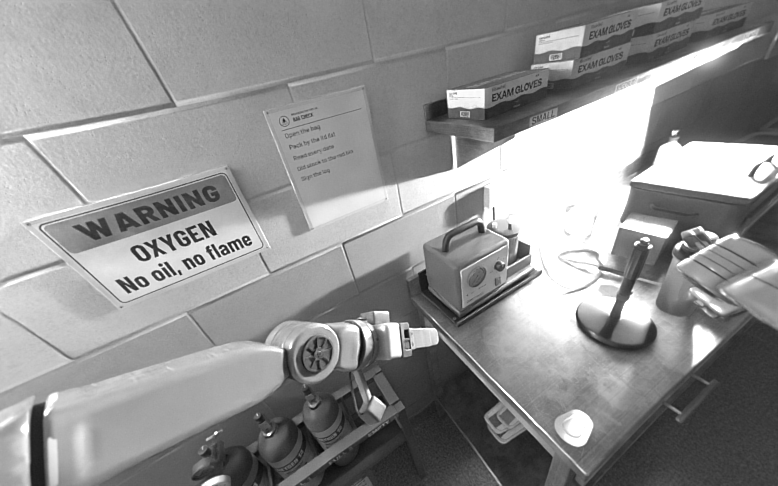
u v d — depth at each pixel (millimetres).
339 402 1026
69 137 462
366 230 816
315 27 555
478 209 1011
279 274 739
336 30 574
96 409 195
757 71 1644
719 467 1176
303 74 578
